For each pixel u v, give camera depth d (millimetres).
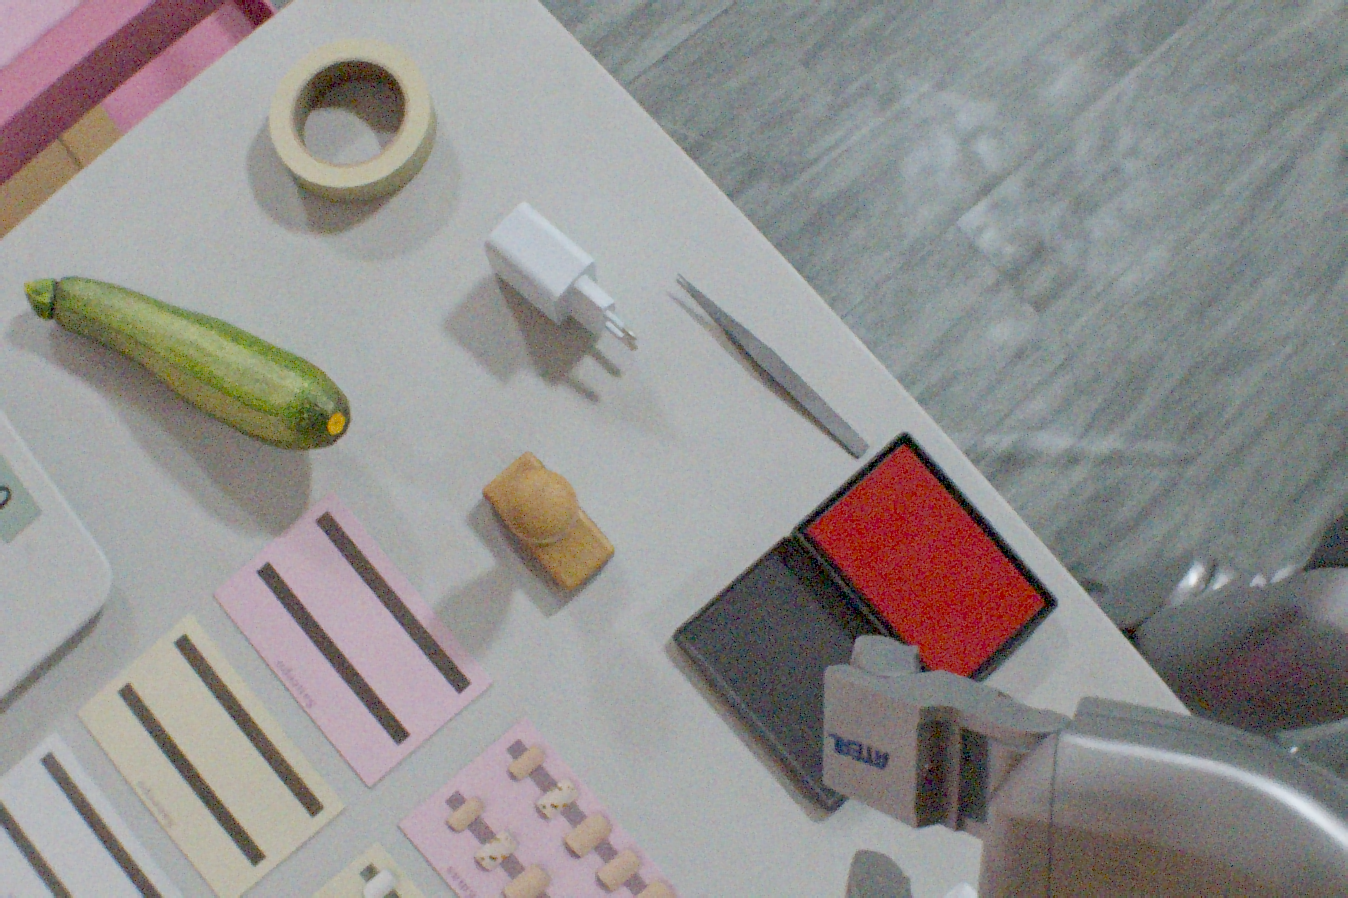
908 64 1510
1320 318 1466
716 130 1492
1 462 631
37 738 626
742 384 662
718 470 654
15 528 625
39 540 625
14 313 663
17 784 620
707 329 666
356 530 645
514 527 580
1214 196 1489
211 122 683
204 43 1072
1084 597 645
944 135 1495
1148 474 1431
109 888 612
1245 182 1493
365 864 617
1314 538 1421
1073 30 1523
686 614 642
